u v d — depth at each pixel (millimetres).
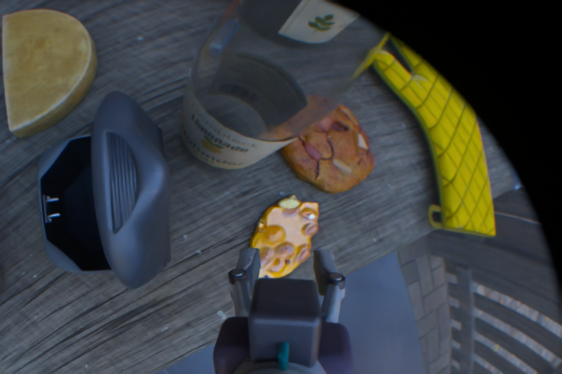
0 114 164
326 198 184
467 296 699
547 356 852
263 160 177
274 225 196
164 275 229
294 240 200
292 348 86
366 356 285
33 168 190
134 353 263
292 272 218
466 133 85
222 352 108
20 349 267
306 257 203
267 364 94
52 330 257
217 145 120
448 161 115
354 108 134
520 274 346
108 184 92
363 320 266
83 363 270
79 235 214
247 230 206
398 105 117
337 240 200
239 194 193
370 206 179
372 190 171
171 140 176
